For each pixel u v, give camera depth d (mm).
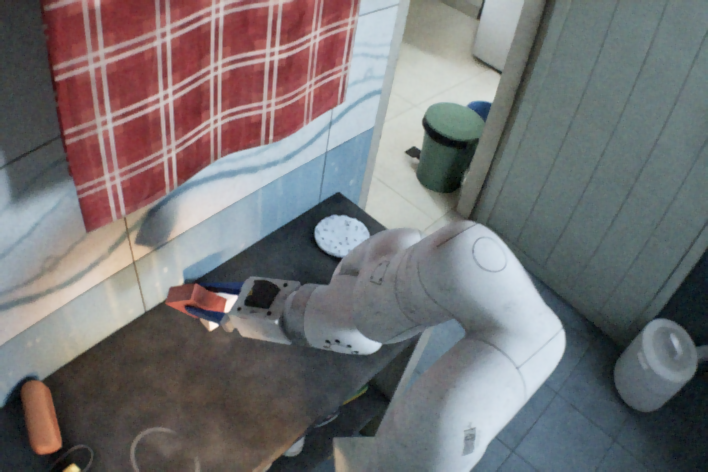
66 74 426
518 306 448
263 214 1114
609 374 1937
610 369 1953
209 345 975
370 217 1242
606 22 1489
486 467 1647
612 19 1467
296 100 681
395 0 998
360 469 829
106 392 877
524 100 1871
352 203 1264
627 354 1836
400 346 1029
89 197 533
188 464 819
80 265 802
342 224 1194
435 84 3117
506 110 1976
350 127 1161
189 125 582
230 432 870
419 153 2584
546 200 2005
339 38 683
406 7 1044
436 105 2350
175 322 996
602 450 1711
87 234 779
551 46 1683
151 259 931
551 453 1695
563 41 1643
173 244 954
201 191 929
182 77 530
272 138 693
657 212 1657
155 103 520
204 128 610
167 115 543
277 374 957
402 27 1078
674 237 1640
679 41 1326
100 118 482
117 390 884
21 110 570
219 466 826
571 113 1756
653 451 1712
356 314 580
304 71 662
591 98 1669
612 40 1505
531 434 1741
